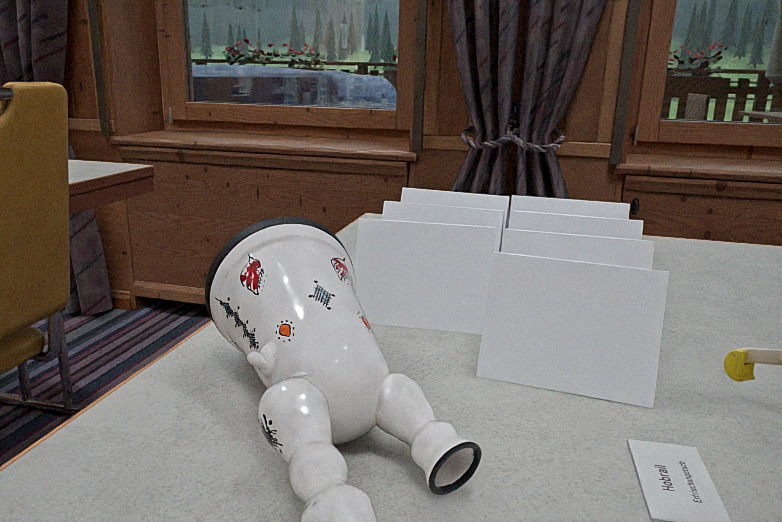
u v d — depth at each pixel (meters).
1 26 2.269
